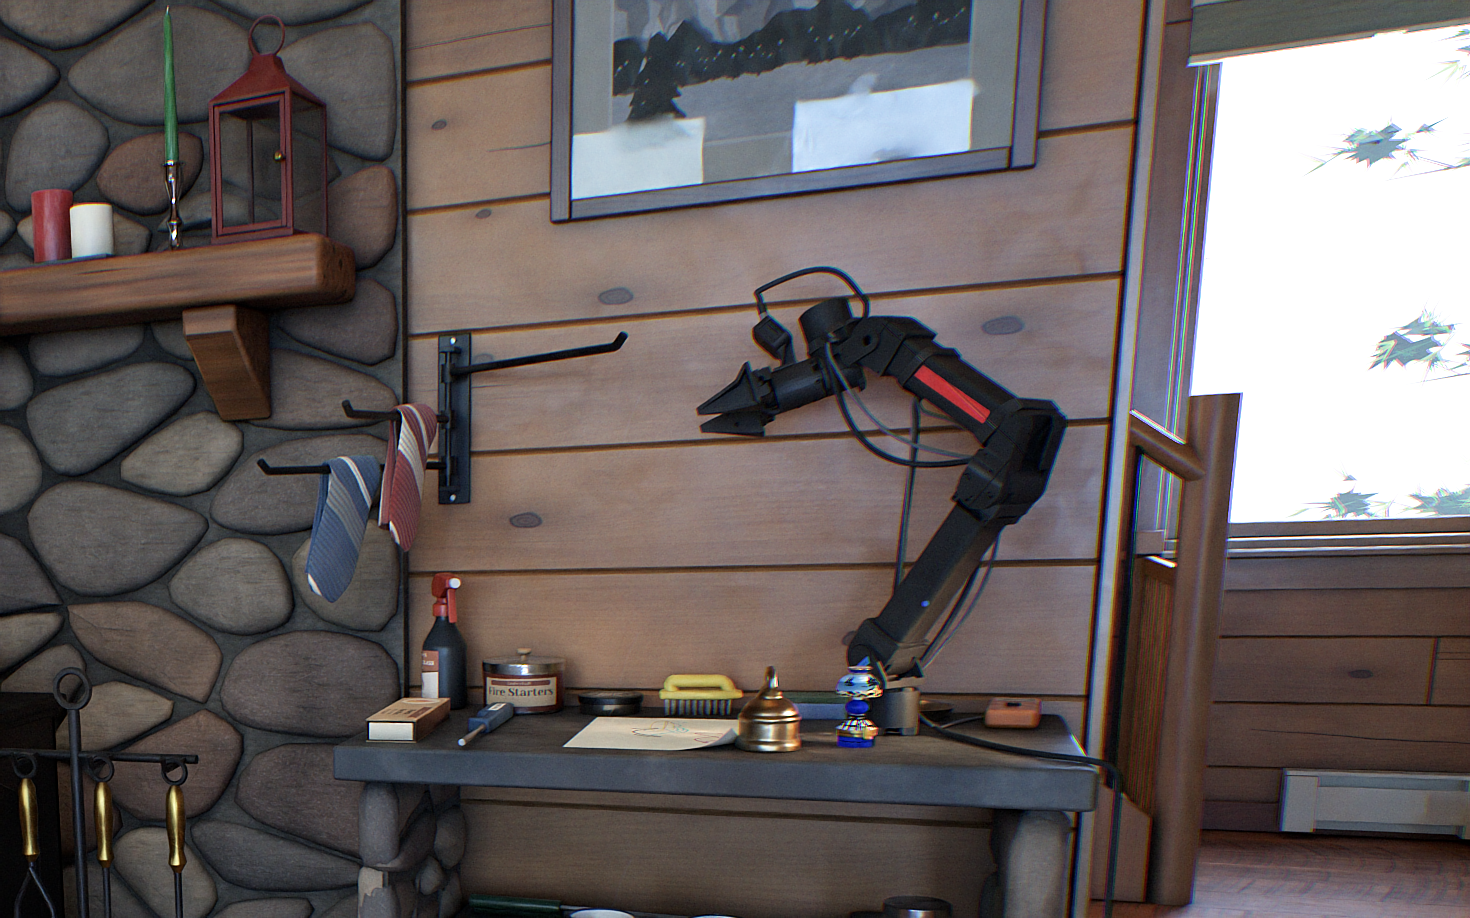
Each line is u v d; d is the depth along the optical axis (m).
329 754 2.577
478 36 2.301
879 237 2.125
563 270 2.313
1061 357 2.060
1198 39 4.070
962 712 2.196
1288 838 4.304
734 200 2.177
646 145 2.221
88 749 2.771
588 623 2.400
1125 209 1.998
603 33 2.215
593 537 2.371
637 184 2.237
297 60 2.376
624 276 2.278
